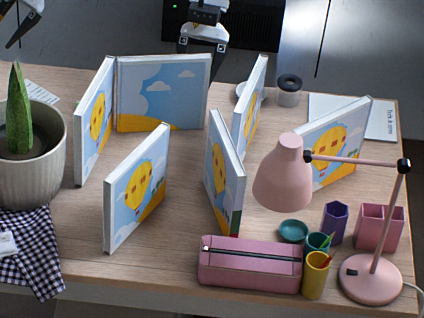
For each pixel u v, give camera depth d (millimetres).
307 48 3540
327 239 2050
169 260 2139
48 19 3636
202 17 2226
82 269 2116
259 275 2045
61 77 2573
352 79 3420
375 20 3667
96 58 3478
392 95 3363
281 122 2463
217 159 2153
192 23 2353
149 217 2227
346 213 2131
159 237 2185
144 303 2214
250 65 3465
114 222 2088
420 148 3514
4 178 2139
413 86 3399
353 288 2069
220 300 2172
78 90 2537
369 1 3753
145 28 3607
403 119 3276
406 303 2067
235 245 2086
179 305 2202
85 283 2193
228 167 2074
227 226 2143
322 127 2144
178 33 3520
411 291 2090
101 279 2104
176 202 2262
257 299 2082
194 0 2294
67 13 3665
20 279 2108
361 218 2109
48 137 2201
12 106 2095
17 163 2098
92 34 3576
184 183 2305
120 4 3711
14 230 2178
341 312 2074
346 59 3499
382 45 3560
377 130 2438
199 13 2223
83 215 2228
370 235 2136
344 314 2149
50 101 2503
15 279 2108
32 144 2208
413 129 3242
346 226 2218
